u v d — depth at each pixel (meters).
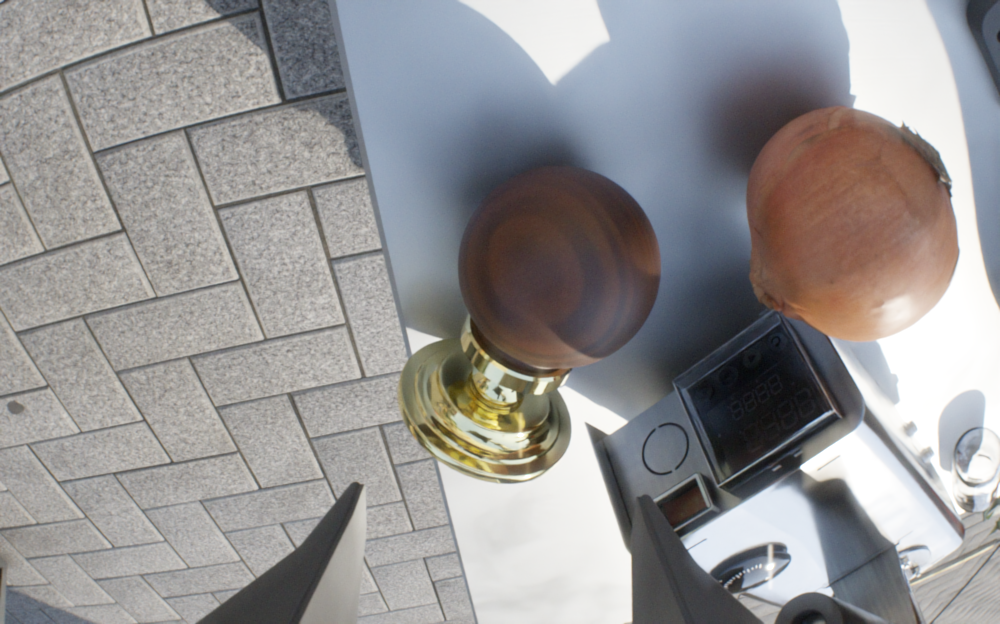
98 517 1.215
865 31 0.223
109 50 0.675
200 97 0.735
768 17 0.216
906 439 0.306
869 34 0.224
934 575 2.403
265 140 0.789
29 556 1.274
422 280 0.268
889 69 0.235
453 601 1.659
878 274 0.201
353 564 0.152
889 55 0.231
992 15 0.208
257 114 0.766
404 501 1.338
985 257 0.320
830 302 0.213
